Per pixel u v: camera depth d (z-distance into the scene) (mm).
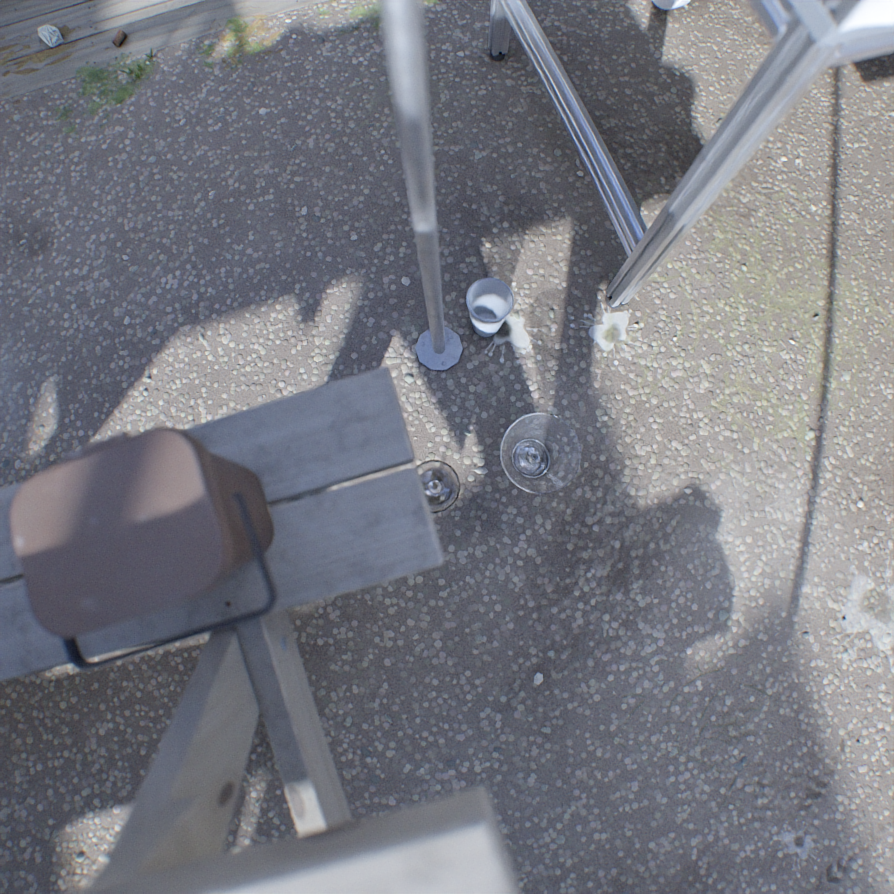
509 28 1095
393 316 1070
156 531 387
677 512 1002
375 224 1107
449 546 990
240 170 1134
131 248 1100
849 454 1022
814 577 977
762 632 959
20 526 386
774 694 936
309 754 572
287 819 894
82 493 392
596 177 914
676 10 1233
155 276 1087
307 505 570
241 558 454
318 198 1119
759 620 963
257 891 238
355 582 556
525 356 1056
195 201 1120
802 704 932
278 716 564
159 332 1064
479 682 945
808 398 1044
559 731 928
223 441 582
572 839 889
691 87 1184
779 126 1168
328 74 1183
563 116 939
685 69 1195
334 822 564
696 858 880
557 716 933
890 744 915
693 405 1040
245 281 1084
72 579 379
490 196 1120
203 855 332
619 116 1164
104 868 285
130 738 917
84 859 874
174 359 1053
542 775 912
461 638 960
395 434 584
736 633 959
